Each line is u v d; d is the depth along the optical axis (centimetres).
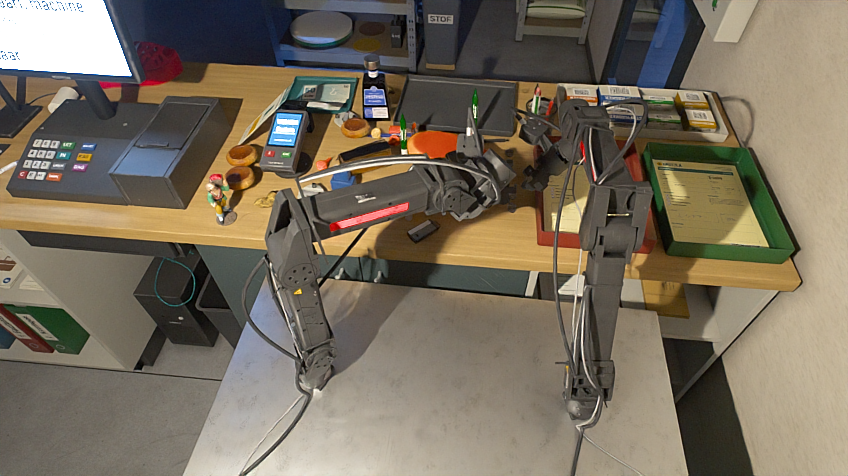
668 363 156.0
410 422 94.9
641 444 92.6
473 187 79.5
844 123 99.6
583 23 343.1
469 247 112.2
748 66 136.7
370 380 100.3
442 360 103.2
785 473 109.1
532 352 104.5
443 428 94.2
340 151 133.2
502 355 104.0
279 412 96.0
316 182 125.4
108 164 121.3
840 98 101.2
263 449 91.6
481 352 104.4
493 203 84.7
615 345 105.6
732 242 112.9
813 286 104.8
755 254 107.7
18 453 174.3
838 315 97.2
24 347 187.4
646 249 109.8
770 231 114.6
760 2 133.2
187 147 117.8
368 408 96.6
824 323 100.8
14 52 112.6
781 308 114.6
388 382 100.0
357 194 71.9
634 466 90.1
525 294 123.1
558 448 92.0
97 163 121.5
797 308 109.2
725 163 130.5
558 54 346.4
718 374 139.9
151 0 394.3
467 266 116.8
